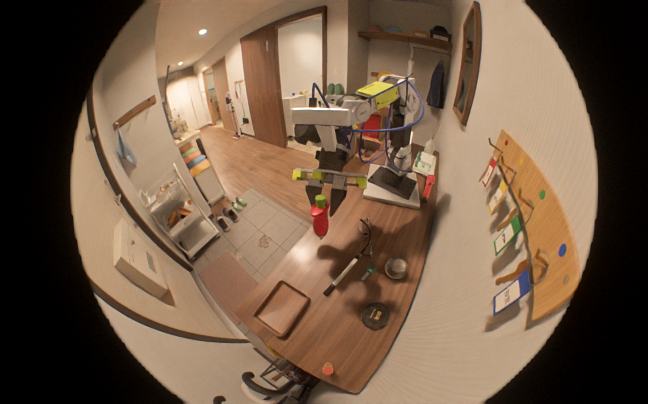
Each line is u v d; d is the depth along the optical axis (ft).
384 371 0.543
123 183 1.381
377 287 1.156
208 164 4.795
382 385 0.401
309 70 8.660
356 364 0.657
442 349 0.329
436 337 0.439
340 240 1.524
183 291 1.971
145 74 1.261
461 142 1.509
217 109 14.959
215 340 1.271
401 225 1.644
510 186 0.440
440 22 3.007
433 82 3.696
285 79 7.543
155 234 2.172
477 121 1.039
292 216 5.210
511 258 0.290
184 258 3.227
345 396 0.512
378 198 1.892
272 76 6.240
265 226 4.853
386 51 5.018
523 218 0.274
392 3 3.358
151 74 1.439
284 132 8.490
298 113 0.755
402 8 3.350
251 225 4.844
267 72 6.227
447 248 0.986
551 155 0.167
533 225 0.211
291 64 7.335
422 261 1.303
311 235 1.563
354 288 1.160
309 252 1.419
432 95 3.959
